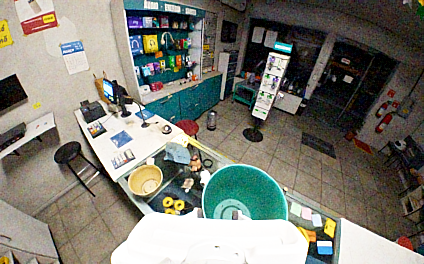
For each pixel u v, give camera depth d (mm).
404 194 1371
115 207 1263
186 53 2073
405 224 949
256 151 2167
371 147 2506
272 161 2017
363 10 1241
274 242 112
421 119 1420
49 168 1010
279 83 1633
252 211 558
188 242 113
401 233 874
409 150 1461
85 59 998
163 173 1013
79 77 1024
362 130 2561
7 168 604
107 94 915
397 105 1769
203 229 134
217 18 2246
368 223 1145
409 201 1156
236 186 594
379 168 1943
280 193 430
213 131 2491
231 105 3390
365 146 2517
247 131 2529
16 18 357
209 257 95
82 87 1088
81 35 863
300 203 616
